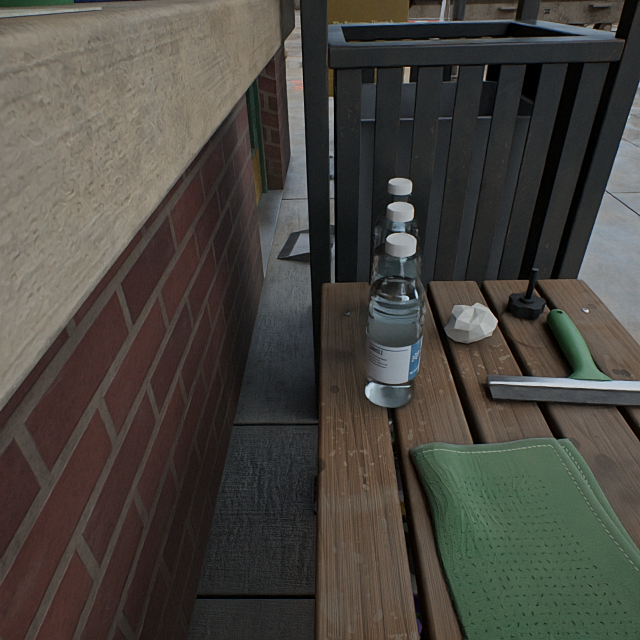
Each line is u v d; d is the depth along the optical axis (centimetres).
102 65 15.0
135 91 17.6
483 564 41.5
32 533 38.6
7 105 10.6
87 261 14.0
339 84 76.2
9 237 10.6
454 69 486.1
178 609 74.3
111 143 15.6
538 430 54.3
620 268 175.0
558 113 99.9
